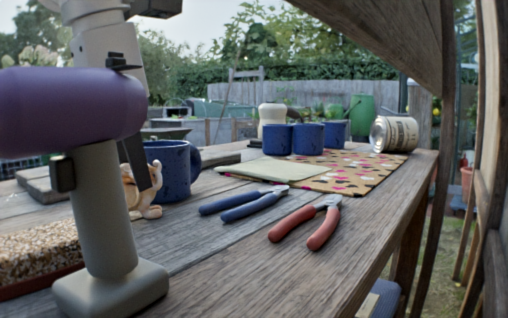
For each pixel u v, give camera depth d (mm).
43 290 210
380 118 927
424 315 1345
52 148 150
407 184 556
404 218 399
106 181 179
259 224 373
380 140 933
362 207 431
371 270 268
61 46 38560
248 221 382
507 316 347
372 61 8641
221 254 295
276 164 694
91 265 188
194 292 230
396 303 925
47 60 3094
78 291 178
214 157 700
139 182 359
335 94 7796
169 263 275
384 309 898
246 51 37916
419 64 385
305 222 378
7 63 3002
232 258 287
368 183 546
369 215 398
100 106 162
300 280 249
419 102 1140
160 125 5216
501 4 574
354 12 153
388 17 219
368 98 6803
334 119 5492
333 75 9424
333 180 568
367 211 414
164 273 218
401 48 267
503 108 633
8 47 33306
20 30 35064
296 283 244
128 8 310
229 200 426
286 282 246
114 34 296
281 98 8419
